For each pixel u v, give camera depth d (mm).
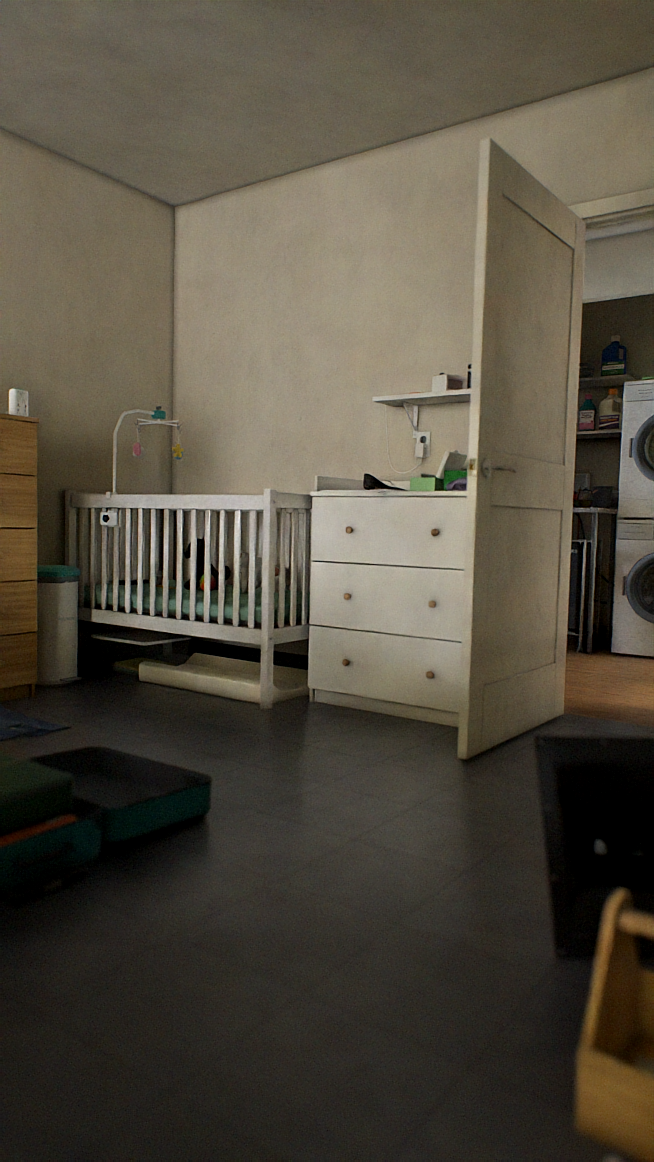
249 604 3474
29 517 3480
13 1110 1094
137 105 3527
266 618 3401
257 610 3478
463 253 3637
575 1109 1121
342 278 4016
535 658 3190
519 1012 1339
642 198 3177
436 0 2777
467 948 1537
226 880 1801
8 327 3864
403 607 3293
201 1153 1027
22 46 3110
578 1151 1046
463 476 3398
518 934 1594
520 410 2937
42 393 4033
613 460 5787
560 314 3179
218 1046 1235
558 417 3228
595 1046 1096
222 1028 1278
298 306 4179
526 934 1595
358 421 3996
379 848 1998
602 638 5809
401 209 3810
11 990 1367
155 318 4590
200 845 1990
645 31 2924
